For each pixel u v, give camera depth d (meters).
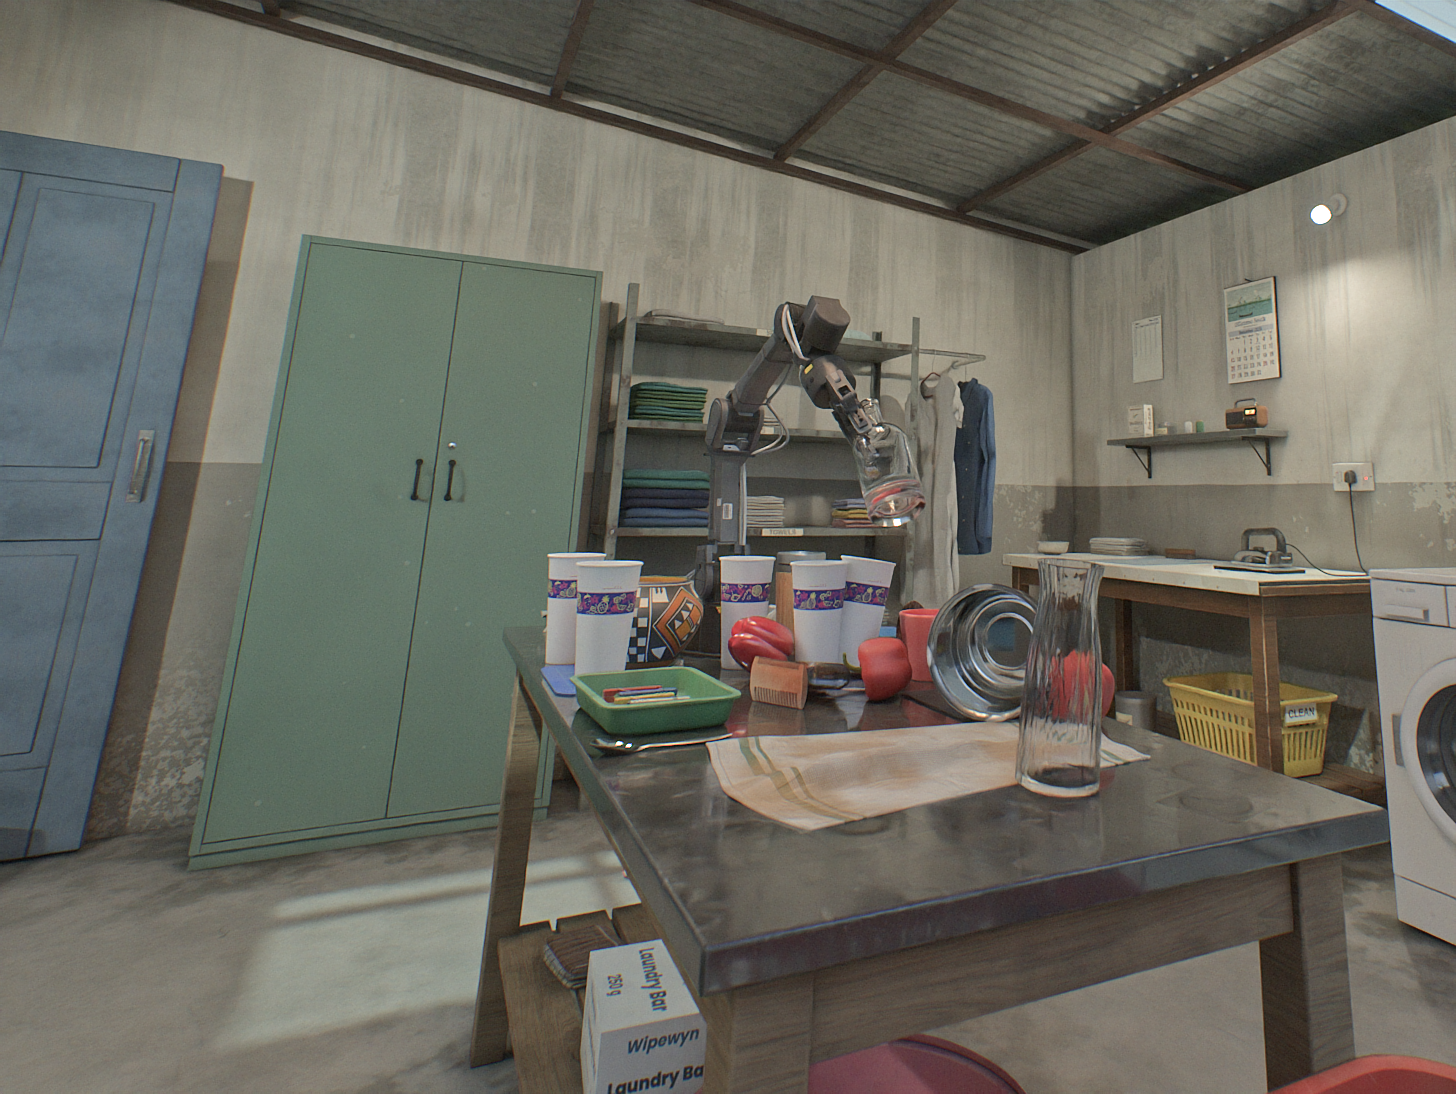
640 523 3.437
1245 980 2.077
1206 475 3.970
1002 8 2.987
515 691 1.873
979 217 4.800
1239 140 3.731
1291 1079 0.817
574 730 1.087
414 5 3.352
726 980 0.571
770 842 0.740
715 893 0.644
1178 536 4.073
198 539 3.101
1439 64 3.086
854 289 4.390
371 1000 1.955
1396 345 3.254
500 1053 1.748
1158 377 4.301
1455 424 3.034
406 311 3.092
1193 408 4.085
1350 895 2.545
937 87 3.338
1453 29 2.893
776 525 3.682
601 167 3.933
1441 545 3.028
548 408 3.243
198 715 3.026
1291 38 2.913
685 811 0.811
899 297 4.496
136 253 3.046
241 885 2.522
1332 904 0.843
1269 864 0.781
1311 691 3.172
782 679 1.234
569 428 3.264
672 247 4.016
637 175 3.999
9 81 3.091
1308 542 3.477
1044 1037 1.840
